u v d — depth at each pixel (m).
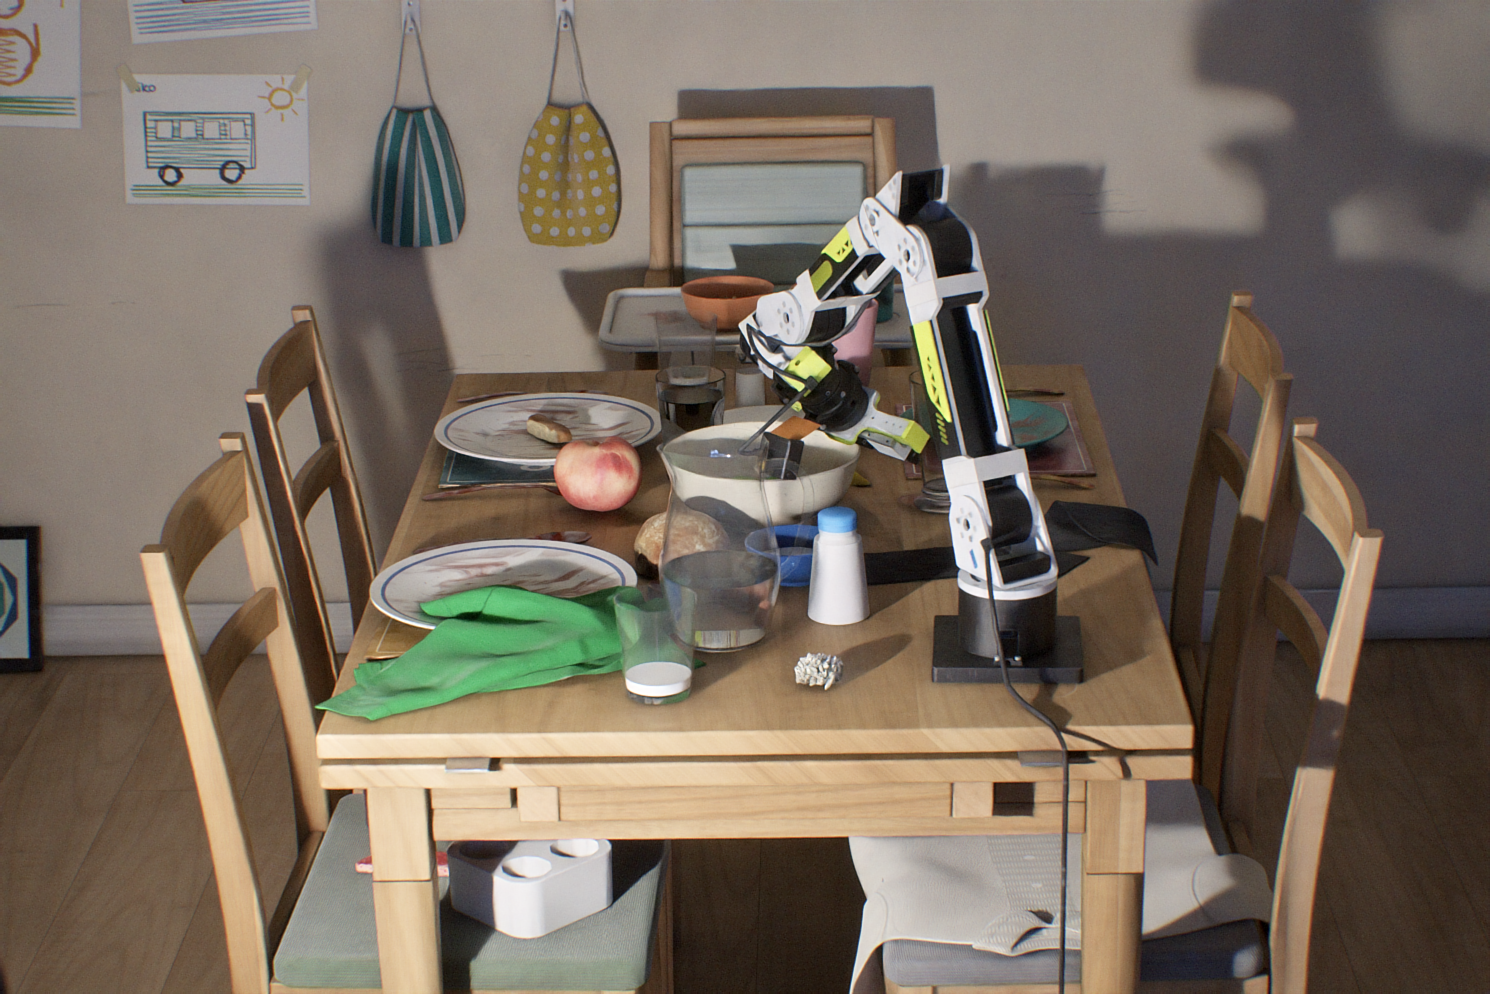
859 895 4.168
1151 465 4.947
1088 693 2.855
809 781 2.803
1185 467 4.946
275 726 4.786
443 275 4.876
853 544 3.027
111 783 4.584
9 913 4.163
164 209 4.852
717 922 4.100
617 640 2.969
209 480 3.159
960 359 2.950
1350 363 4.882
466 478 3.503
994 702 2.841
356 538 3.840
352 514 3.829
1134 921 2.883
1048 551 2.911
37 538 5.013
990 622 2.895
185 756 4.678
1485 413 4.903
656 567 3.162
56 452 4.989
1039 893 3.110
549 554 3.194
